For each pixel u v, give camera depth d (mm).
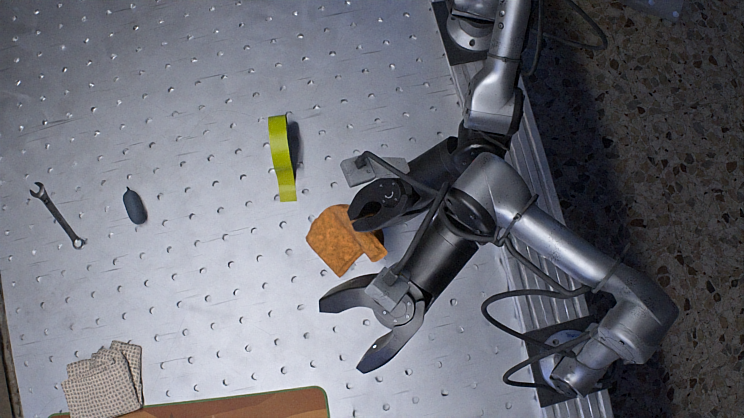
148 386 1205
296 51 1335
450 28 1284
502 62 863
